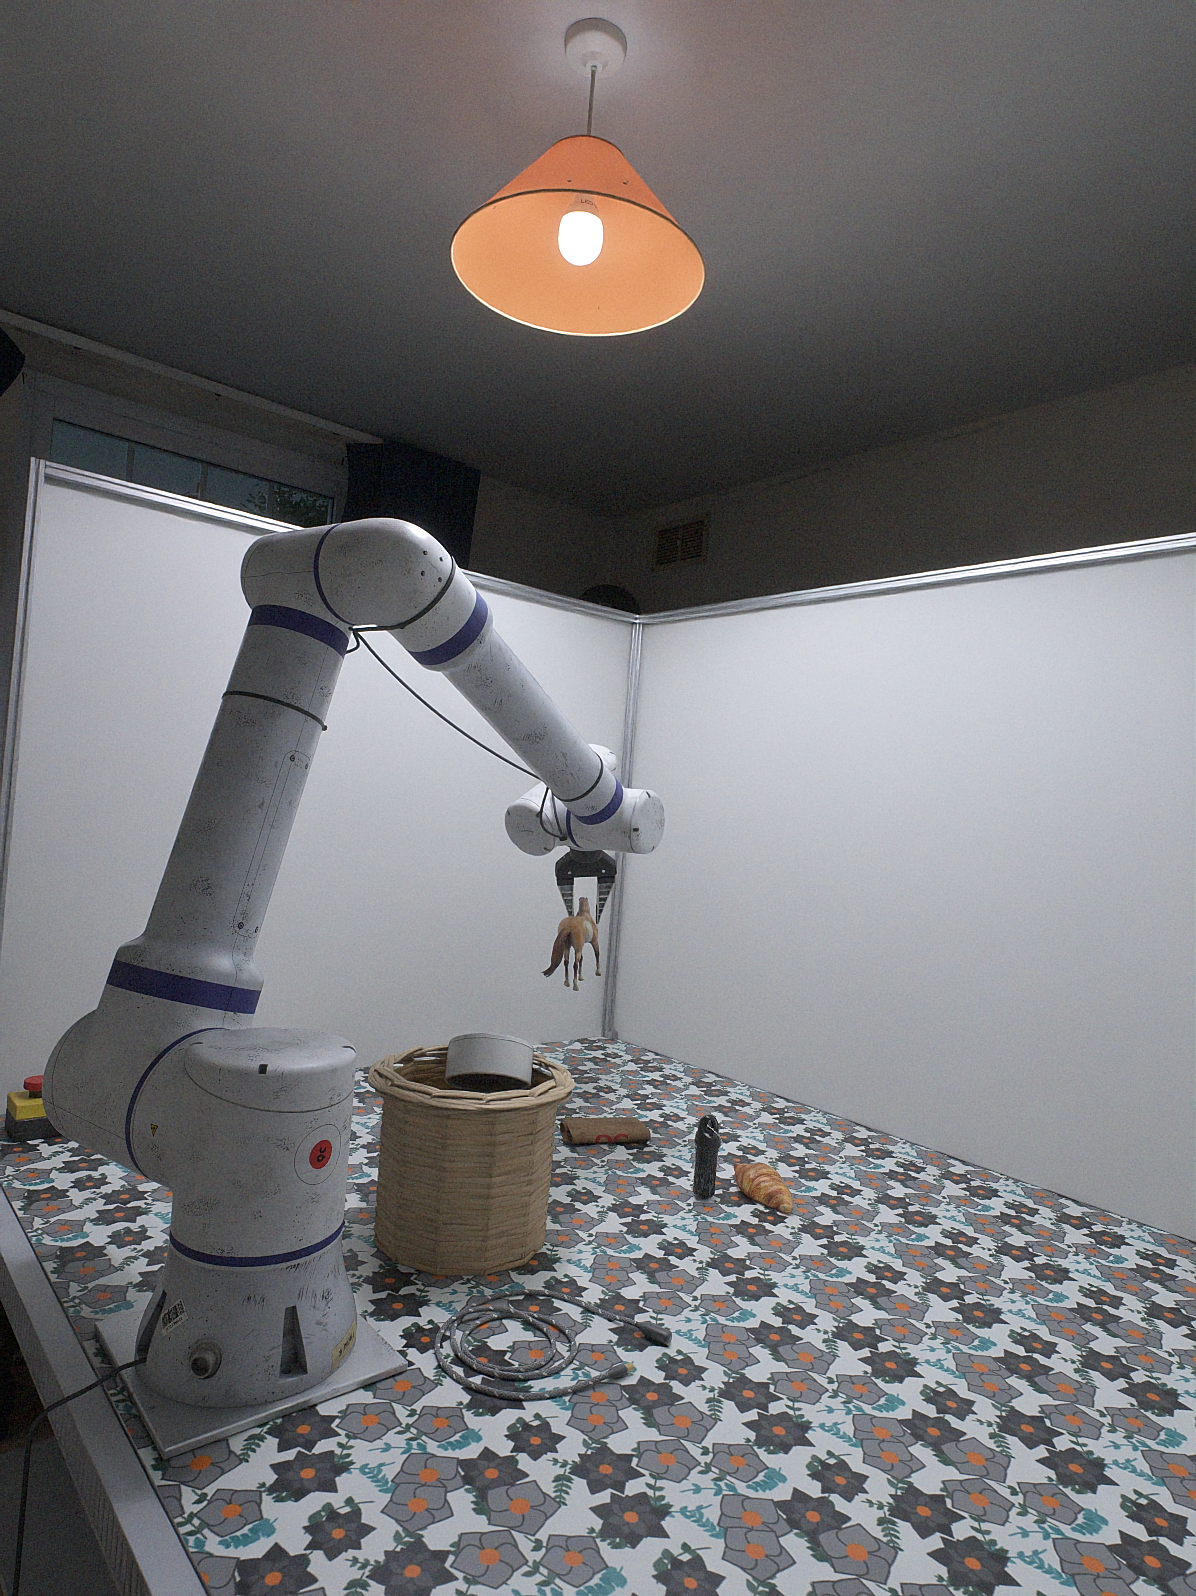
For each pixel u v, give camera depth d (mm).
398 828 1905
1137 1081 1411
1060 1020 1500
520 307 1496
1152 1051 1398
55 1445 1507
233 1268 838
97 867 1550
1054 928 1517
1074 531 2296
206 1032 968
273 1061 867
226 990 1004
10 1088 1481
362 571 1045
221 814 1039
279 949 1754
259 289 2118
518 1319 1007
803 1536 732
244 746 1058
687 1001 2101
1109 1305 1137
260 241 1929
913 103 1430
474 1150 1090
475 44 1382
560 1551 699
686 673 2175
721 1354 971
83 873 1537
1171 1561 735
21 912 1482
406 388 2579
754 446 2795
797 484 2951
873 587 1792
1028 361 2175
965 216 1682
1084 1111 1463
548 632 2133
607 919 2279
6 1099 1478
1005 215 1671
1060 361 2164
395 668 1888
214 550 1653
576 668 2190
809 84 1408
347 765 1829
